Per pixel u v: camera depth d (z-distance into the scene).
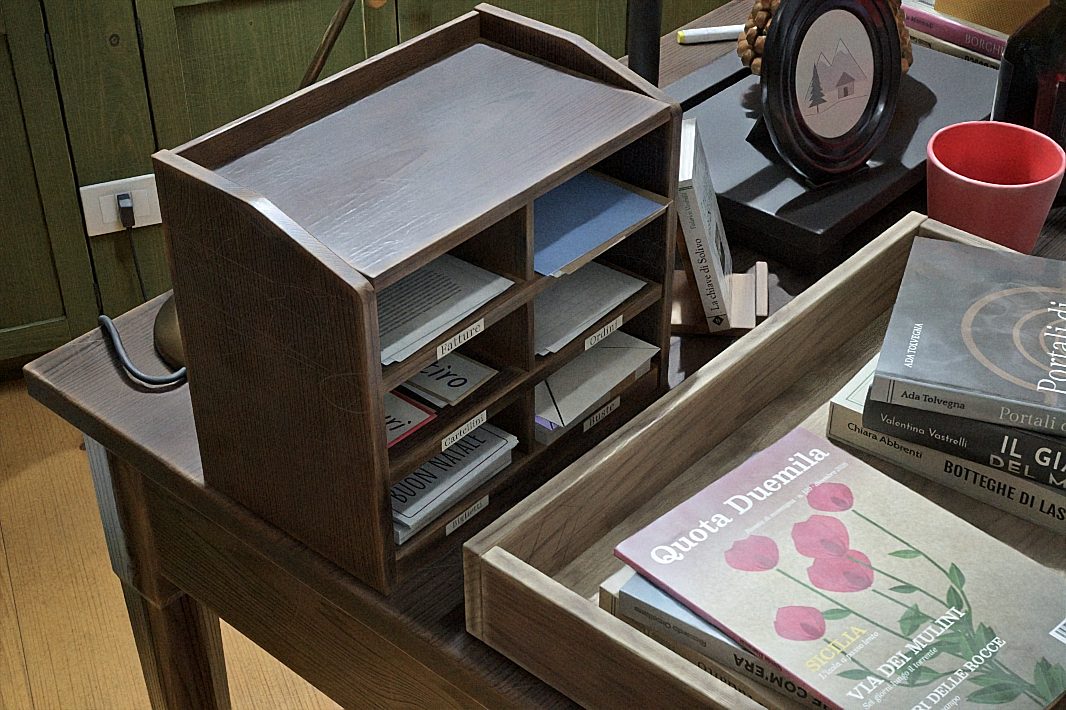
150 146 2.286
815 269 1.253
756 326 1.182
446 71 1.049
